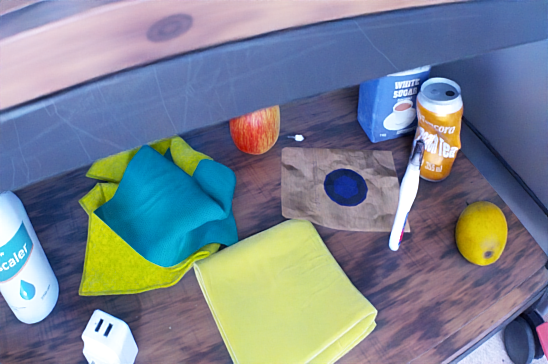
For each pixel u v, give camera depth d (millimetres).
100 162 563
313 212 497
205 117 113
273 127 551
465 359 517
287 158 567
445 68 622
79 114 97
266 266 440
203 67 105
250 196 524
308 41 113
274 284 426
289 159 566
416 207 510
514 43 152
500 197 520
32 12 88
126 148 108
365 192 526
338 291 419
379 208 508
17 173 97
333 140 596
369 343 392
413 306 418
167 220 456
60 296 422
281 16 107
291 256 449
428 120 493
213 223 474
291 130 611
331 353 374
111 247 460
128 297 426
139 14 91
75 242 473
